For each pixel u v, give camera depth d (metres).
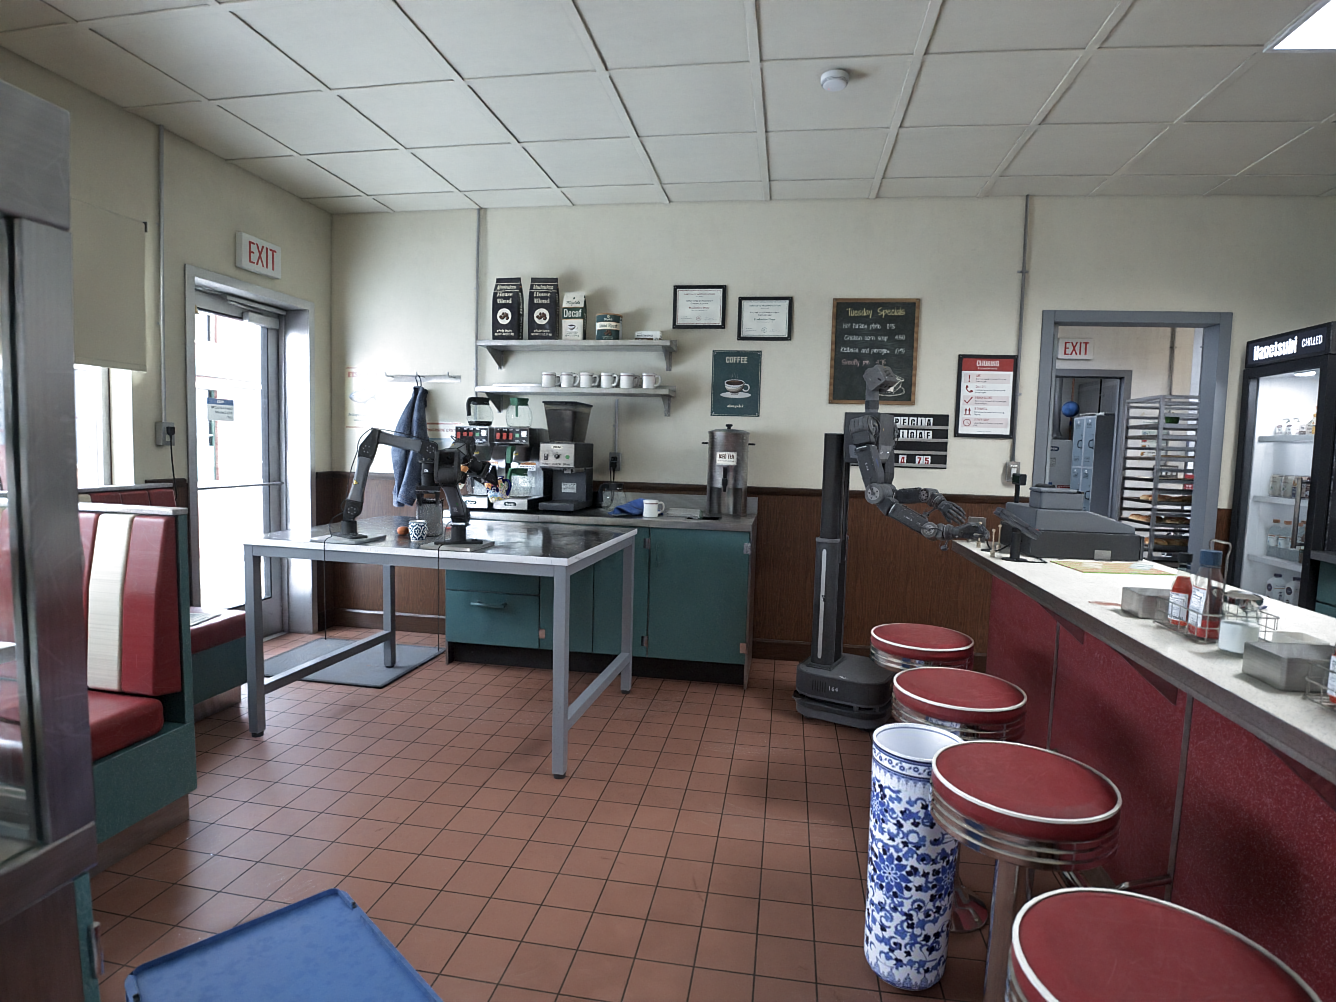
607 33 2.490
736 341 4.239
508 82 2.852
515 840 2.264
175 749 2.222
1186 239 3.805
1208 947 0.886
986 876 2.127
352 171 3.844
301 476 4.498
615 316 4.150
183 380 3.507
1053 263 3.925
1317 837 1.180
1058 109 2.916
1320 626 1.654
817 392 4.186
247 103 3.053
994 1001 1.408
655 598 3.795
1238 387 3.819
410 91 2.939
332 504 4.746
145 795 2.113
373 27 2.471
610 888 2.030
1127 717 1.886
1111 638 1.608
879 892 1.652
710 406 4.293
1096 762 2.057
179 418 3.494
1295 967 1.206
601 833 2.323
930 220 4.013
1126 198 3.839
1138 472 6.449
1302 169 3.363
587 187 4.004
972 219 3.976
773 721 3.340
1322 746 0.949
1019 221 3.937
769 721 3.338
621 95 2.942
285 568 4.551
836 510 3.322
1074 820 1.223
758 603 4.335
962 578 4.132
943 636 2.449
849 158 3.513
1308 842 1.200
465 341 4.510
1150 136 3.115
